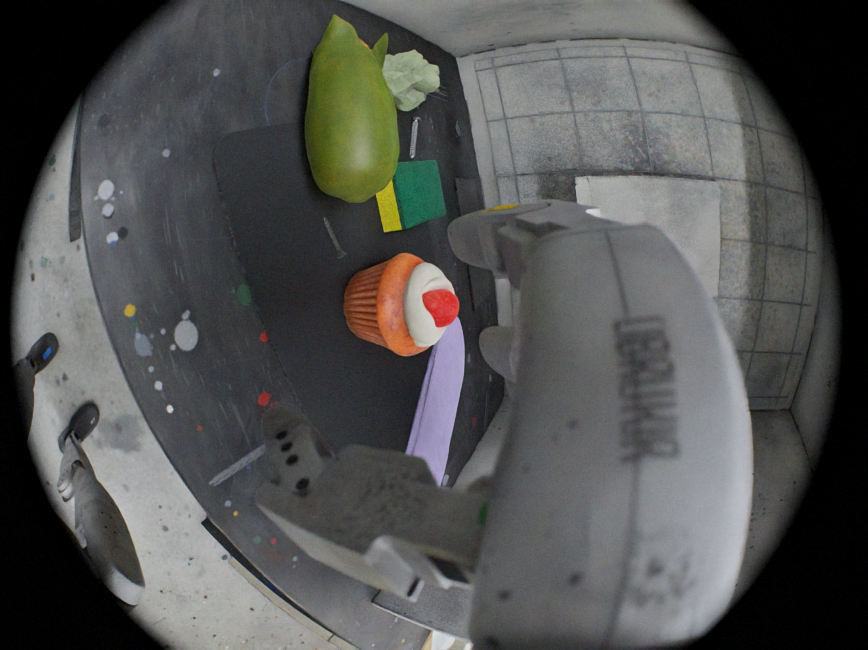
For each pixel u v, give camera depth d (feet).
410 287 0.740
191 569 2.514
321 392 0.783
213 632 2.389
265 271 0.633
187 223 0.478
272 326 0.657
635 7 0.607
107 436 1.996
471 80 1.393
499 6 0.804
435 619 0.853
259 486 0.625
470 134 1.516
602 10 0.711
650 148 1.118
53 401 1.457
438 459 1.273
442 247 1.301
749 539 0.632
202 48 0.388
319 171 0.628
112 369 2.132
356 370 0.892
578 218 0.270
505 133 1.418
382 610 1.013
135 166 0.359
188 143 0.443
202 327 0.526
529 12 0.837
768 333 1.066
